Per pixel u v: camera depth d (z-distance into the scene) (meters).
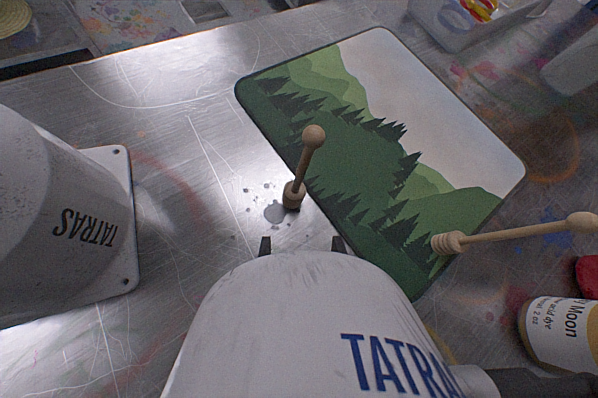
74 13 1.082
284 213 0.202
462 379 0.056
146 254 0.172
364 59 0.287
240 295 0.057
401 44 0.311
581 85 0.363
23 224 0.101
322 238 0.201
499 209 0.247
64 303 0.148
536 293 0.219
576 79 0.367
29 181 0.107
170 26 1.418
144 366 0.149
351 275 0.062
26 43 0.982
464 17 0.345
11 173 0.107
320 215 0.208
